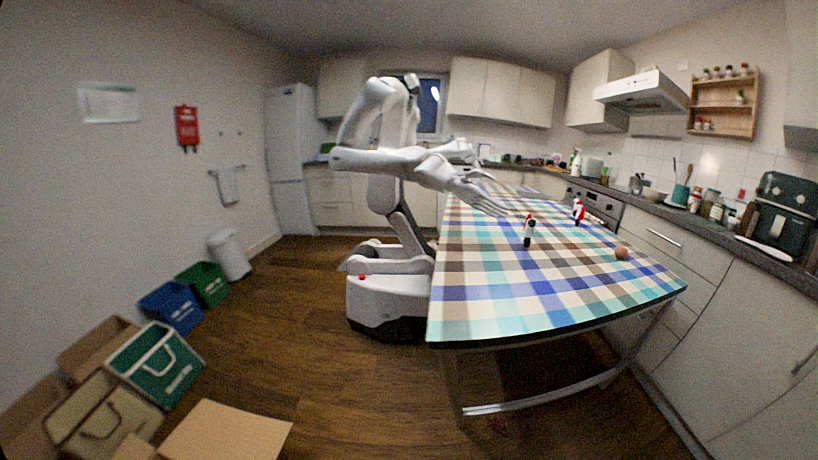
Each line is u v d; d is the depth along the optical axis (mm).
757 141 465
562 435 517
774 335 208
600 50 1395
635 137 1329
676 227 626
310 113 1309
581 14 951
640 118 1247
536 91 1954
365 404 508
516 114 2019
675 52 782
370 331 807
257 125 924
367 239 1860
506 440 497
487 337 278
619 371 625
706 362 400
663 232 690
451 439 477
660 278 477
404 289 795
